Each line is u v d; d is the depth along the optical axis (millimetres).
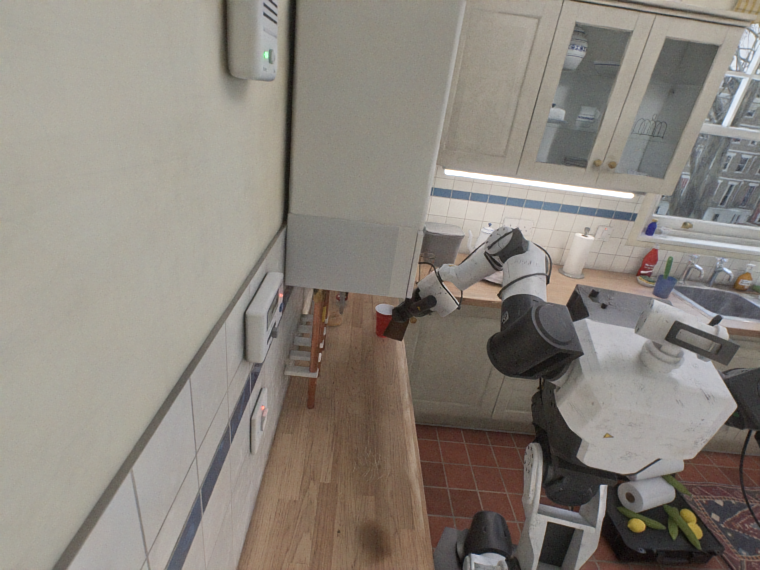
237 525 704
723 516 2065
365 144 779
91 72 222
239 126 491
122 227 269
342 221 845
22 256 190
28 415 205
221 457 544
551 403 866
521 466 2200
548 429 891
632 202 2341
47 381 215
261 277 672
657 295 2226
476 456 2223
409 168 799
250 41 407
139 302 302
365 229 853
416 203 829
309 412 1115
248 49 409
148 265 309
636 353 741
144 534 337
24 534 211
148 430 334
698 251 2482
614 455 788
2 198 176
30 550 217
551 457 942
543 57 1749
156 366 342
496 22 1695
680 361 693
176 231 351
